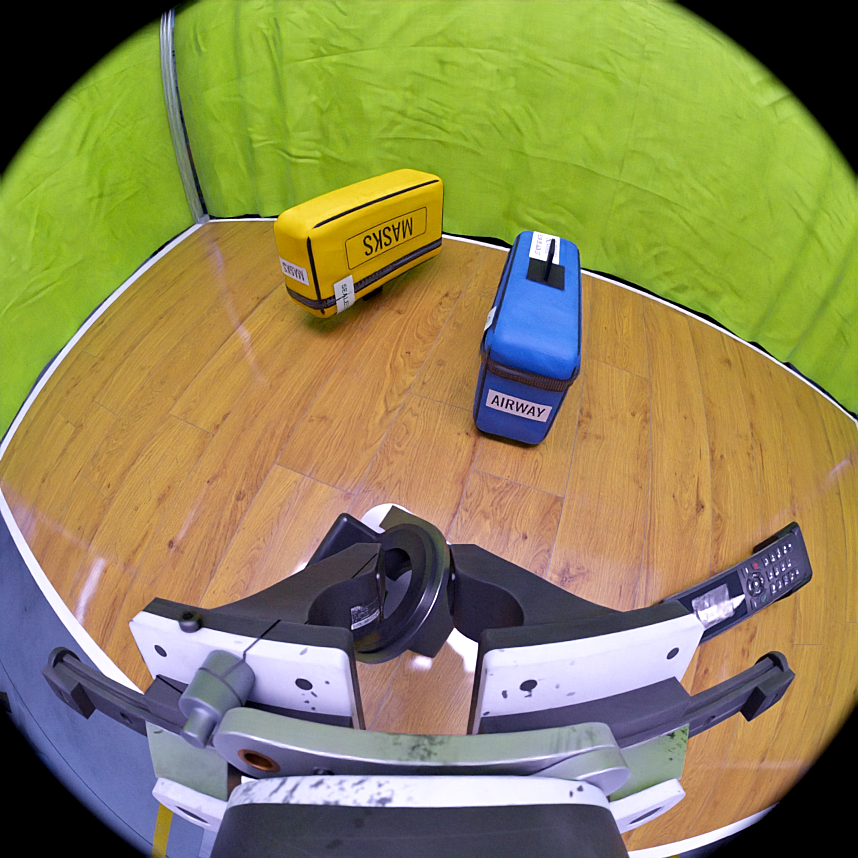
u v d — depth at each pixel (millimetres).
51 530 265
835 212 191
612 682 52
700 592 234
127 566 261
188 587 259
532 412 290
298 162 508
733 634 232
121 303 492
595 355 410
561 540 293
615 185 395
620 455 337
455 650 246
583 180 418
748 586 218
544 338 247
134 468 317
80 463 316
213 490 309
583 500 312
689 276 450
